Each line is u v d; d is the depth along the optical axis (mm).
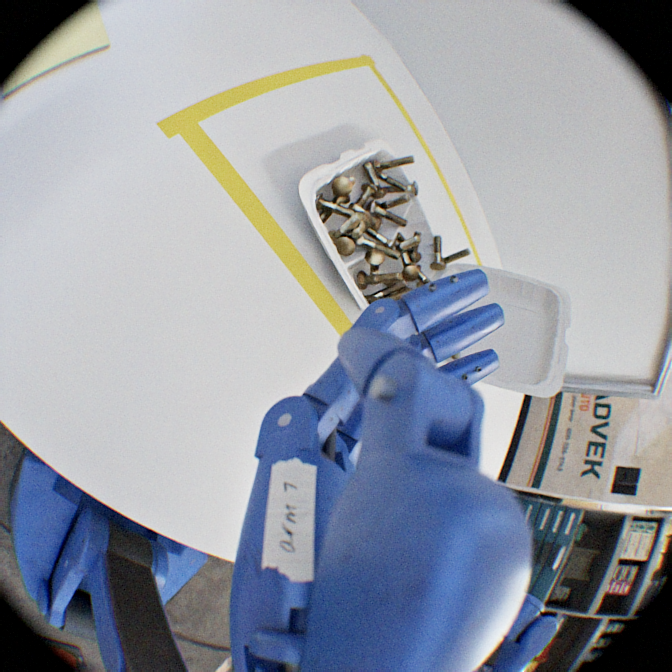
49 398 160
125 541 417
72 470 168
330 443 82
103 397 193
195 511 244
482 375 117
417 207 408
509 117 442
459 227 573
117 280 198
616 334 643
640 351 599
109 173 179
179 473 236
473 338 107
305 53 295
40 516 346
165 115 200
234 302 270
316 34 303
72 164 152
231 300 268
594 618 542
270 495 62
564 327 299
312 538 53
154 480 220
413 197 399
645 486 719
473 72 399
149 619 279
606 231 477
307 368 329
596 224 487
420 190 471
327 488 64
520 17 213
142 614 279
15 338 138
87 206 171
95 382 189
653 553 481
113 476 194
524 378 307
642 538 615
